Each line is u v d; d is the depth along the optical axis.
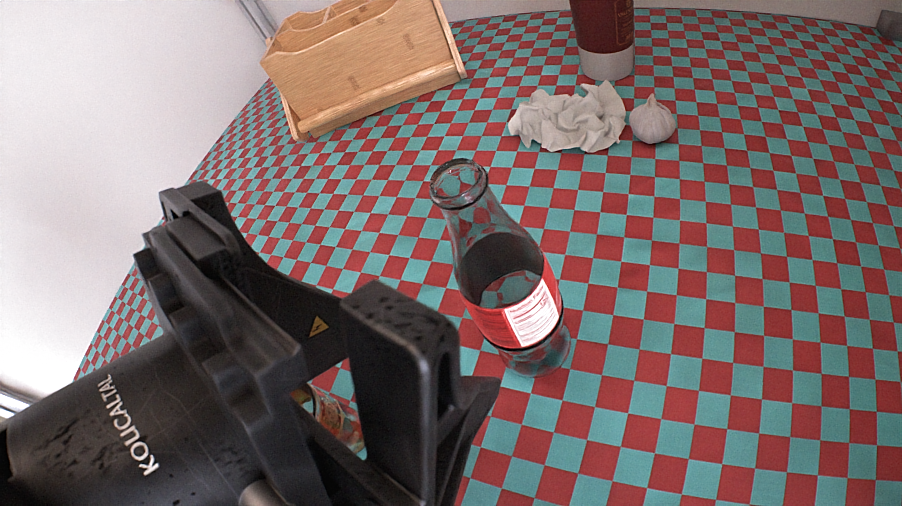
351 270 0.436
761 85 0.386
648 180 0.372
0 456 0.051
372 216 0.472
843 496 0.168
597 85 0.474
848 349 0.218
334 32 0.559
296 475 0.075
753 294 0.275
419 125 0.543
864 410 0.190
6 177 0.408
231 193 0.630
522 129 0.467
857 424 0.188
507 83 0.534
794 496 0.186
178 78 0.675
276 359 0.062
